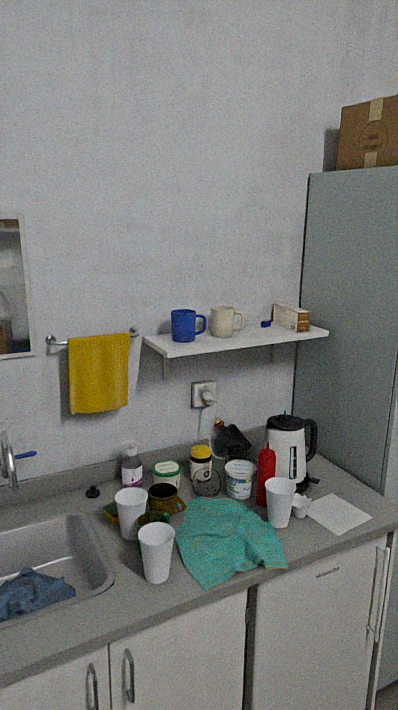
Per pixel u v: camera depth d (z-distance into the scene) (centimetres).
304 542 135.7
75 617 110.4
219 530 138.8
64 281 143.6
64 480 156.8
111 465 163.2
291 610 140.0
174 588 118.9
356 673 163.7
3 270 134.0
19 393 146.0
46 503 152.0
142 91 140.1
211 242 162.4
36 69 126.8
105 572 124.2
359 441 166.0
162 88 142.4
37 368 146.5
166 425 172.7
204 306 167.4
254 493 158.4
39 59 126.6
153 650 117.2
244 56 151.3
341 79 169.3
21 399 146.7
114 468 164.1
